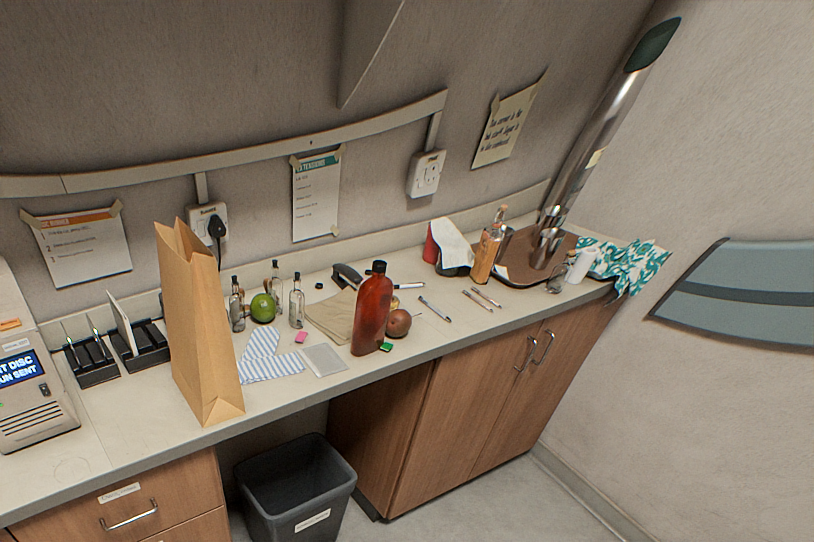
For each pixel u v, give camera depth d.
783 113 1.310
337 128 1.088
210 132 0.981
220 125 0.983
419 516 1.964
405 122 1.166
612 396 1.695
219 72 0.940
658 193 1.431
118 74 0.880
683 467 1.593
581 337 1.529
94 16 0.848
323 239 1.301
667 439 1.596
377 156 1.200
